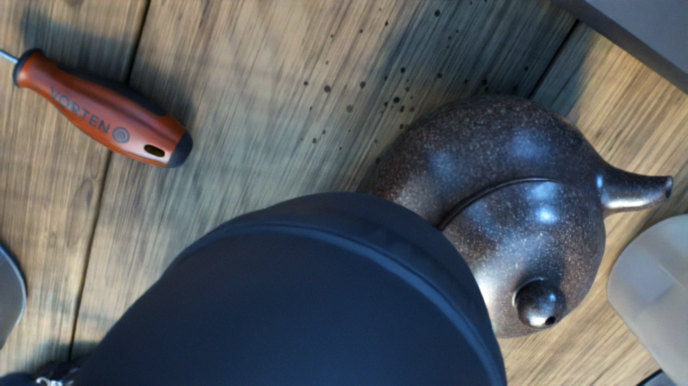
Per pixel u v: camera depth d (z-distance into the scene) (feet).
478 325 0.169
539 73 0.654
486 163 0.494
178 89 0.618
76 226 0.709
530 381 1.021
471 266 0.467
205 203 0.710
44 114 0.615
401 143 0.556
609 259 0.853
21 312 0.759
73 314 0.802
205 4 0.567
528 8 0.606
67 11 0.552
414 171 0.524
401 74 0.638
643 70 0.665
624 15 0.444
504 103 0.525
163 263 0.760
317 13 0.587
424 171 0.518
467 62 0.637
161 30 0.577
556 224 0.452
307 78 0.629
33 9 0.546
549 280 0.467
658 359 0.739
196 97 0.626
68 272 0.752
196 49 0.594
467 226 0.470
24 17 0.550
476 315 0.173
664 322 0.710
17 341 0.822
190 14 0.571
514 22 0.614
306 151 0.683
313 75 0.627
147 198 0.696
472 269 0.467
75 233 0.715
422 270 0.167
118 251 0.740
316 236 0.169
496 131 0.503
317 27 0.596
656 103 0.695
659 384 1.070
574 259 0.463
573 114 0.692
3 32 0.555
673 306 0.700
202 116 0.641
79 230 0.713
